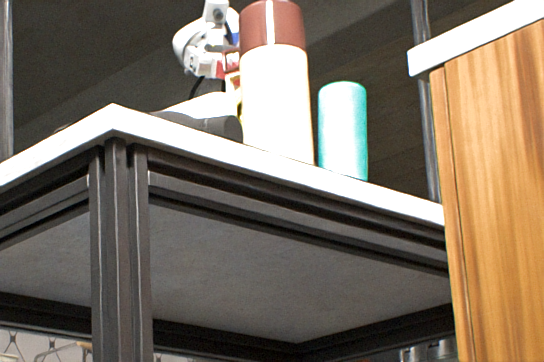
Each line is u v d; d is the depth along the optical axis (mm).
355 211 1462
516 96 1145
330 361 2092
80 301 1833
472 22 1196
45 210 1311
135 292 1213
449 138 1197
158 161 1268
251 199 1347
